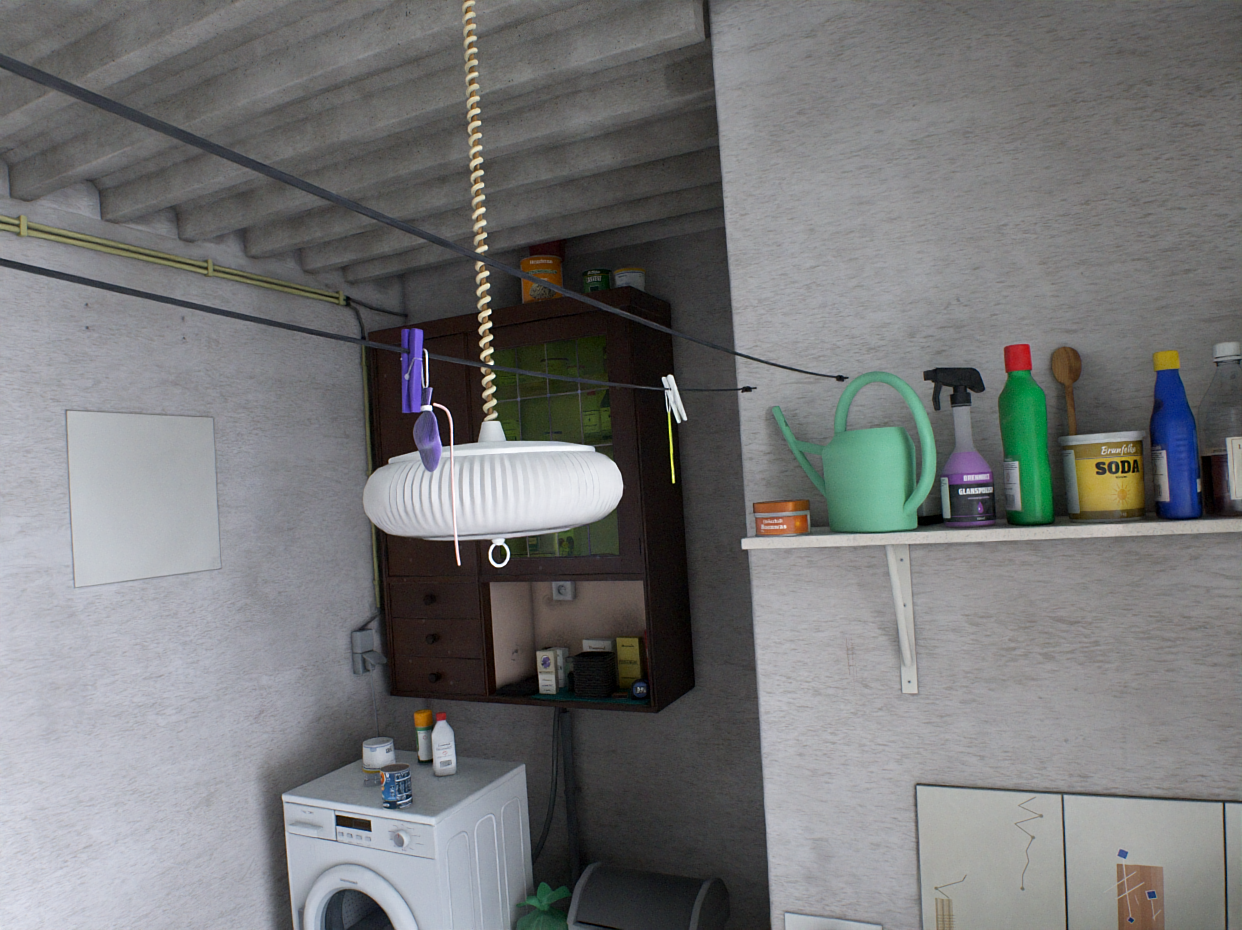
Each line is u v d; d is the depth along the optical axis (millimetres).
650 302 3012
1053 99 1456
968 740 1523
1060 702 1457
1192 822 1356
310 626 3104
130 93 1932
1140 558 1404
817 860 1641
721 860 3108
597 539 3313
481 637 3121
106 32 1599
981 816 1501
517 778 2742
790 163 1660
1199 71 1357
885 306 1585
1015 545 1490
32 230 2247
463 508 999
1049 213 1462
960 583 1529
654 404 2986
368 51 1659
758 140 1688
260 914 2785
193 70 1850
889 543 1352
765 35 1680
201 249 2779
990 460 1507
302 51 1733
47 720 2212
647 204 2825
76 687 2294
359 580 3356
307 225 2810
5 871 2071
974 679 1519
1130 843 1396
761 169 1685
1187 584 1373
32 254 2262
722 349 931
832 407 1628
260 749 2852
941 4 1535
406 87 1952
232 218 2587
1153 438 1242
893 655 1580
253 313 2964
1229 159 1341
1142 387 1402
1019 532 1270
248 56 1792
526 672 3358
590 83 2043
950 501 1361
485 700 3113
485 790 2578
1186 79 1366
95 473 2392
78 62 1641
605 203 2669
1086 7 1430
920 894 1557
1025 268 1480
